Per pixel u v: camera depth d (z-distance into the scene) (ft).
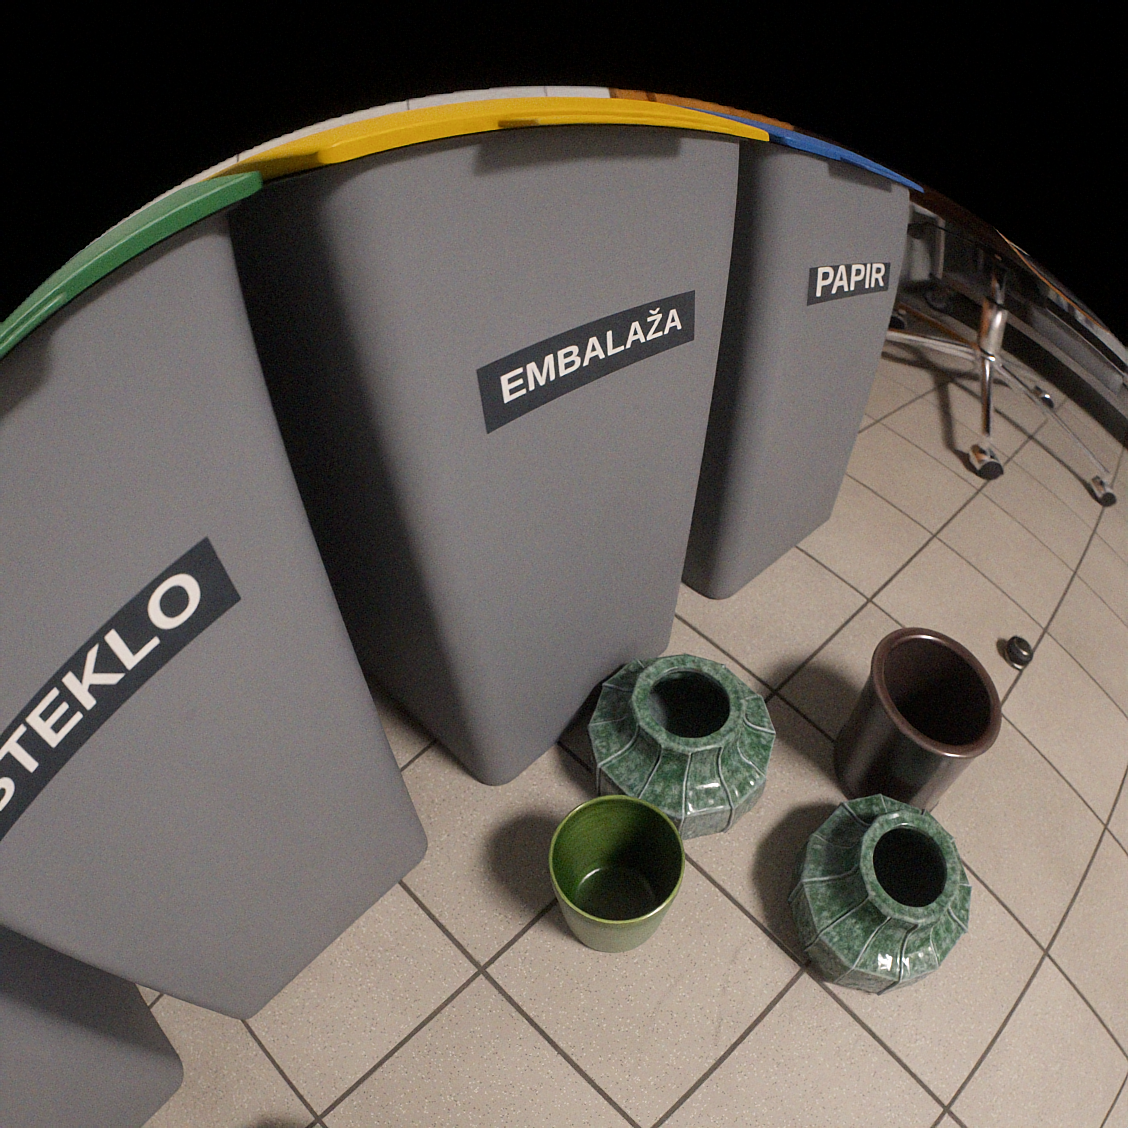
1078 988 1.973
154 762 1.109
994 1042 1.947
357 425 1.038
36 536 0.629
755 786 2.058
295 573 1.069
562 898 1.788
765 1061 1.992
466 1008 2.094
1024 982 2.003
